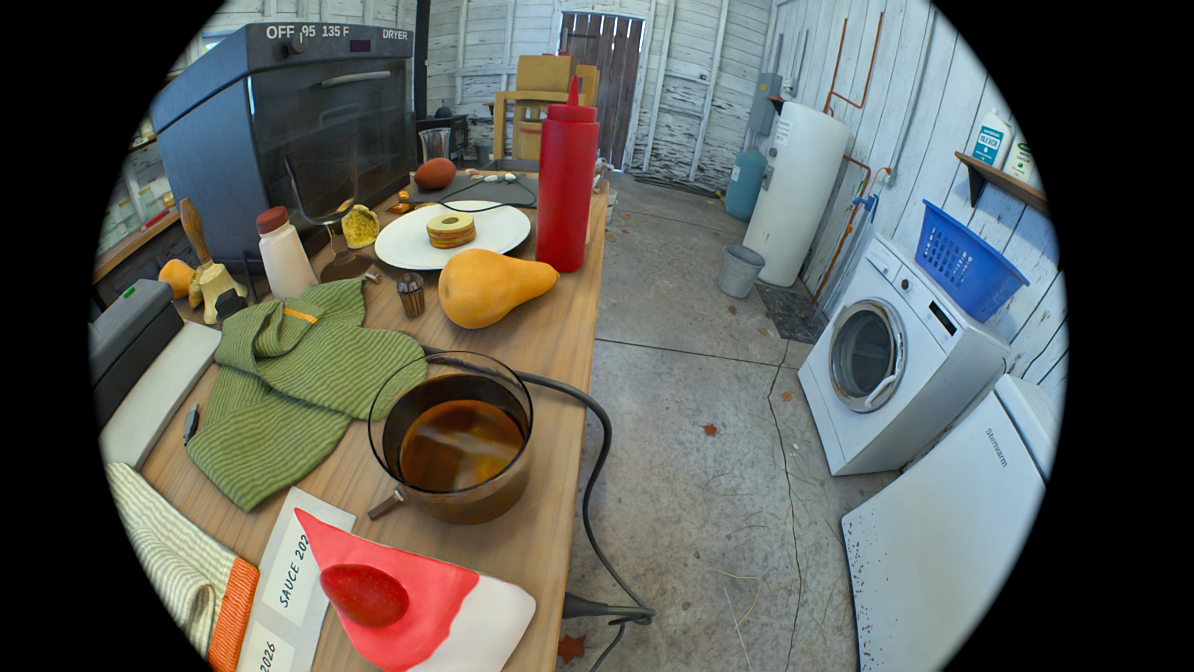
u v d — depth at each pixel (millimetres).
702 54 2712
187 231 183
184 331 214
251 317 222
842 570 764
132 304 144
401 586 85
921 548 473
